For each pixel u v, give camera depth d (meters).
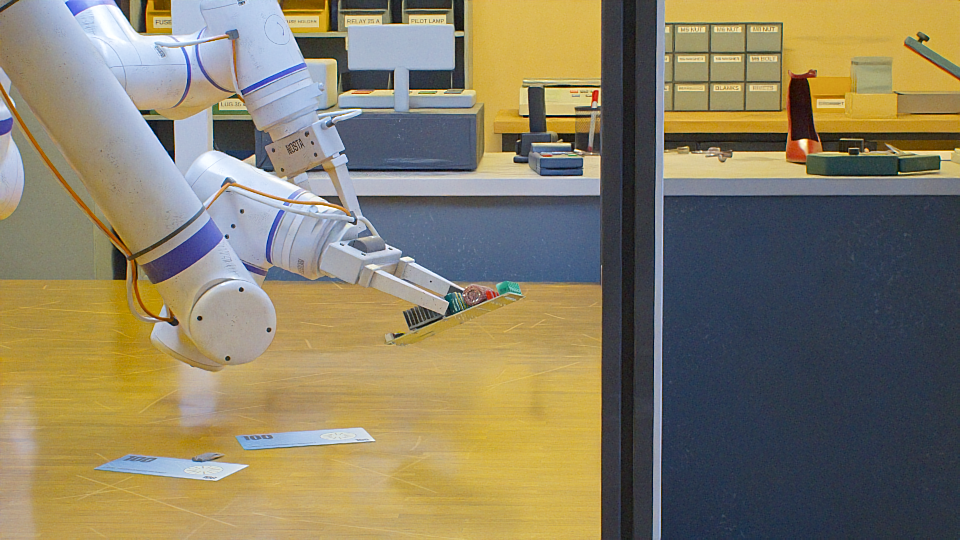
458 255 3.492
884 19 6.044
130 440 2.164
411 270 2.373
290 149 2.631
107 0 2.611
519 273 3.492
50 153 5.620
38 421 2.265
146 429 2.220
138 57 2.561
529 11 6.082
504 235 3.484
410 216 3.486
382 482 1.968
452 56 3.632
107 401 2.378
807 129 3.821
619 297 1.467
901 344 3.484
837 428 3.510
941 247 3.458
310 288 3.321
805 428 3.512
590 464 2.041
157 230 2.163
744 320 3.489
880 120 5.443
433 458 2.071
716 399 3.511
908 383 3.494
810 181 3.429
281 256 2.329
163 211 2.161
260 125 2.607
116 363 2.631
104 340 2.813
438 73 5.941
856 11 6.044
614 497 1.488
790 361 3.496
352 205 2.603
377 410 2.318
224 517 1.836
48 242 5.656
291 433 2.190
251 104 2.600
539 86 3.735
